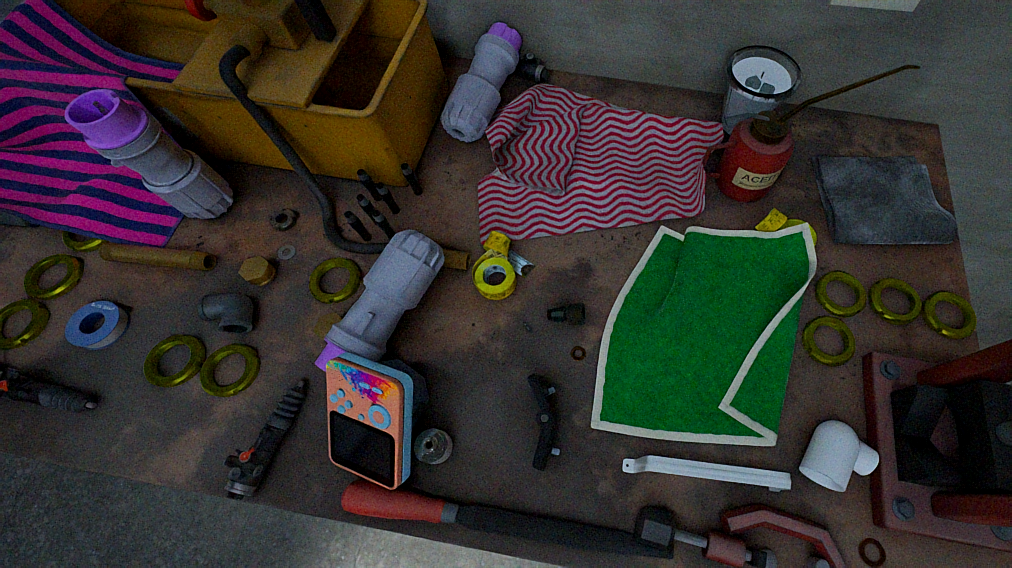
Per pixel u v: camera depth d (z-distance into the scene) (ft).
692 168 2.020
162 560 3.803
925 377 1.538
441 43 2.251
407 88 1.779
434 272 1.654
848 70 2.004
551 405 1.606
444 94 2.116
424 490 1.489
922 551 1.435
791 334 1.690
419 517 1.404
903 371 1.598
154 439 1.542
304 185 1.974
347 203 1.939
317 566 3.798
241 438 1.547
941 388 1.437
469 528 1.415
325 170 1.911
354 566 3.801
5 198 1.916
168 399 1.597
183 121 1.771
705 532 1.421
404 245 1.599
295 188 1.967
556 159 1.973
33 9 1.759
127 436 1.545
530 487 1.497
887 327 1.741
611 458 1.537
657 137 2.068
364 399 1.353
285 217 1.907
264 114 1.607
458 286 1.788
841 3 1.760
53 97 1.720
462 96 1.933
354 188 1.971
